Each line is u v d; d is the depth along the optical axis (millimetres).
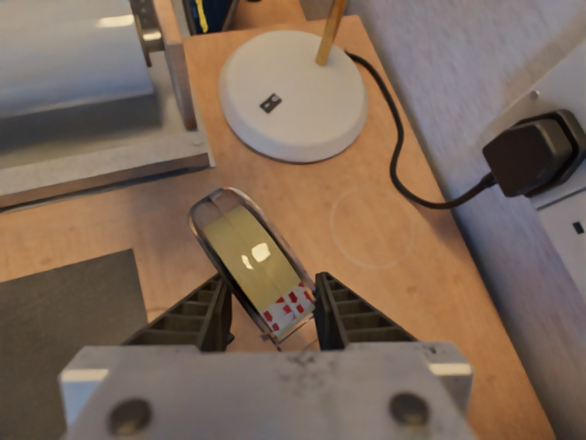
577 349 291
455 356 88
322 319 128
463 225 380
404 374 67
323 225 344
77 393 80
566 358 303
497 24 284
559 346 306
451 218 368
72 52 259
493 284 361
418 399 58
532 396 323
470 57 316
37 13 250
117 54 268
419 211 365
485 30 295
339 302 123
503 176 242
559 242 244
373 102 400
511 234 324
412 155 386
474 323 337
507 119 258
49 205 311
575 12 230
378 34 436
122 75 279
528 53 266
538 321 320
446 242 359
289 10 610
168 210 326
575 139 208
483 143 327
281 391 62
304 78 359
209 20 475
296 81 356
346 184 362
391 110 397
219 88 362
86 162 301
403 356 72
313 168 362
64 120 336
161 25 256
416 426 55
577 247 233
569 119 211
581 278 236
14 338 275
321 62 365
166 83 365
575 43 235
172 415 56
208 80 376
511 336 356
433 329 329
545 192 241
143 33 297
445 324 332
